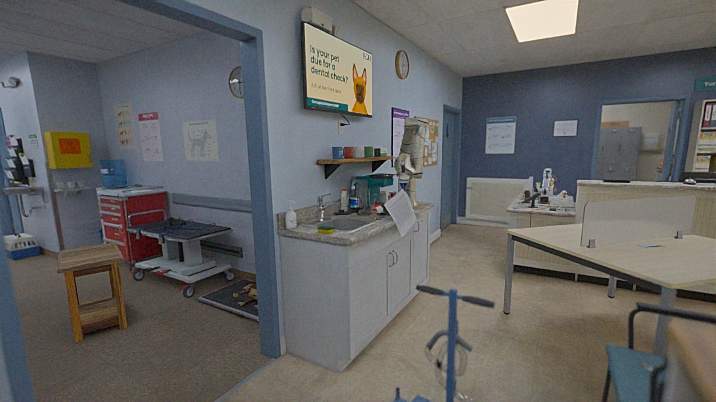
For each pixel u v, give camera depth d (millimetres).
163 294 3468
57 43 3887
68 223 4630
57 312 3122
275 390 2060
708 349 613
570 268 3597
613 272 2005
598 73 5080
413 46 4064
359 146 3150
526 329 2700
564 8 3097
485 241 5210
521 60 4955
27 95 4352
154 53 4044
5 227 5727
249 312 2933
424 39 3911
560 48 4382
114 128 4780
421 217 3109
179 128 4017
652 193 3165
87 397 2035
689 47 4468
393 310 2682
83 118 4690
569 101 5312
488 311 3002
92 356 2440
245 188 3589
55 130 4444
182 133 4002
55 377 2222
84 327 2638
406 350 2443
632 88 4909
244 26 1934
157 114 4199
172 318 2968
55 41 3816
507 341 2538
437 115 5020
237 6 1899
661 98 4760
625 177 7706
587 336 2592
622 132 7614
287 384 2111
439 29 3589
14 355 1202
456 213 6351
